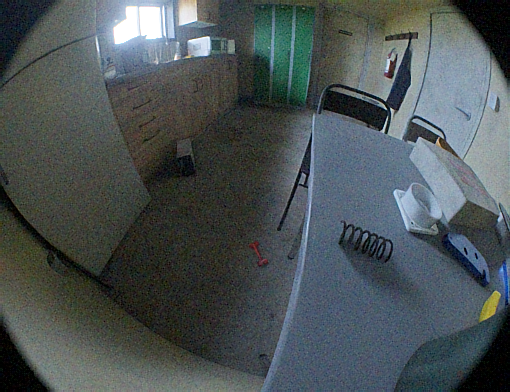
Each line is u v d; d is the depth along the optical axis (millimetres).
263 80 2355
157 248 920
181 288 770
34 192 292
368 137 343
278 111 2466
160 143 1254
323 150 282
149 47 1139
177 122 1379
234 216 1099
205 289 777
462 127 475
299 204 1171
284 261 891
